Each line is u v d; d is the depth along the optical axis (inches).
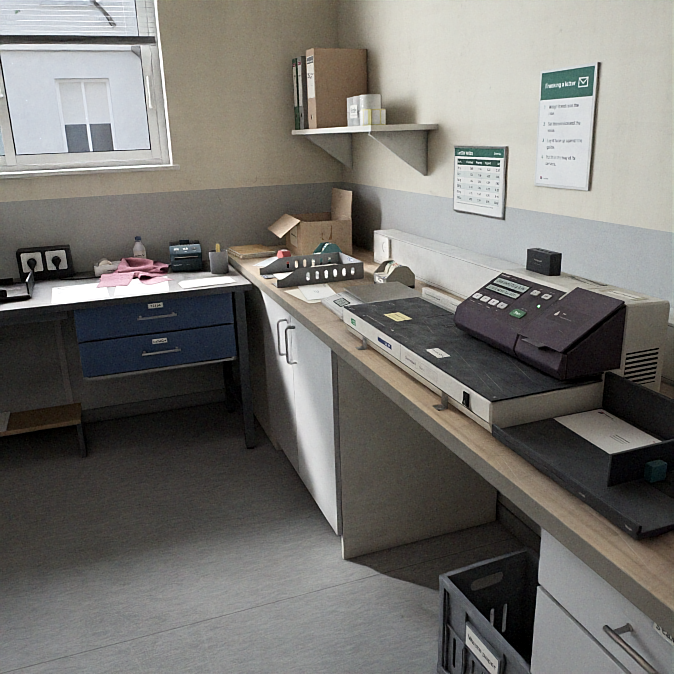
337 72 110.91
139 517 94.70
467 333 60.23
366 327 65.41
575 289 51.33
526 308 53.11
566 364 46.62
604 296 48.61
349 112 108.45
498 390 46.85
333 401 77.02
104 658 68.79
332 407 77.36
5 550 87.77
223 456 112.18
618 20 59.76
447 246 92.02
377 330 62.85
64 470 109.00
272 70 121.49
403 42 99.67
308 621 73.30
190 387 132.94
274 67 121.47
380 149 112.75
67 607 76.59
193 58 116.24
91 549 87.51
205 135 120.57
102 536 90.36
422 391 54.87
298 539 88.38
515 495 40.18
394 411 80.28
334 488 80.99
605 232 65.04
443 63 89.60
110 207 118.30
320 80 110.19
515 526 87.02
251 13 117.50
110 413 128.20
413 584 78.78
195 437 119.66
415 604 75.41
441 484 85.99
